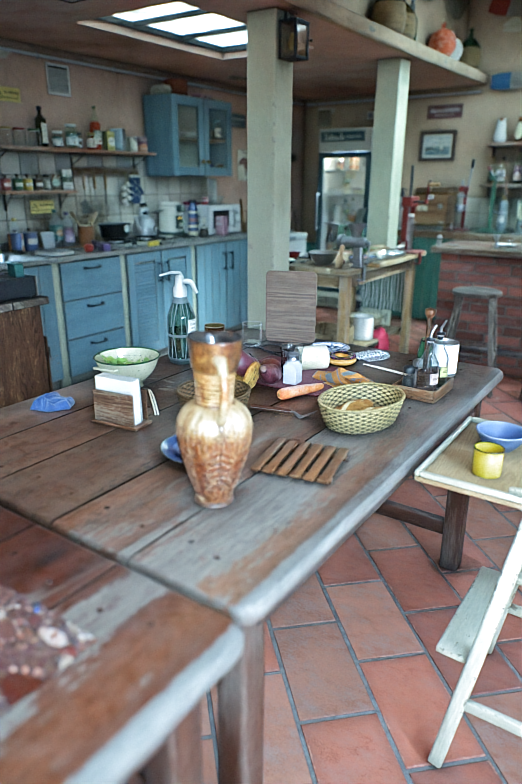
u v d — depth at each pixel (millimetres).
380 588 2192
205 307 5286
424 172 6449
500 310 4454
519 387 4298
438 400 1793
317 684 1779
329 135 6291
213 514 1184
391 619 2040
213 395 1129
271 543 1090
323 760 1549
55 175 4412
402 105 4706
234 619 930
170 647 829
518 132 5703
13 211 4266
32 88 4222
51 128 4398
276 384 1918
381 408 1523
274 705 1708
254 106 3434
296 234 6214
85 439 1522
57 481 1311
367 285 5027
